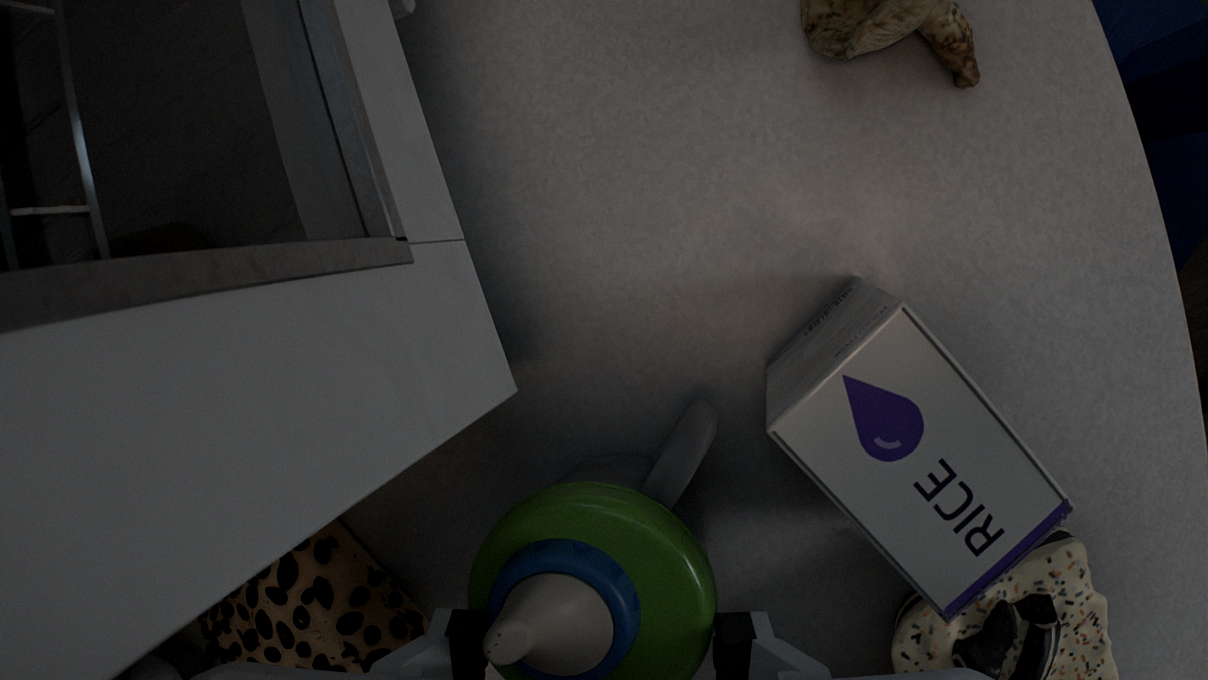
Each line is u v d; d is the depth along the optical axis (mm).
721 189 277
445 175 291
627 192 282
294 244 141
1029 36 248
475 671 220
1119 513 273
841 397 189
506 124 285
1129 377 264
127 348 94
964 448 186
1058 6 244
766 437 290
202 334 111
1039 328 267
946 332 273
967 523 189
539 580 216
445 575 321
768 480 293
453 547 318
